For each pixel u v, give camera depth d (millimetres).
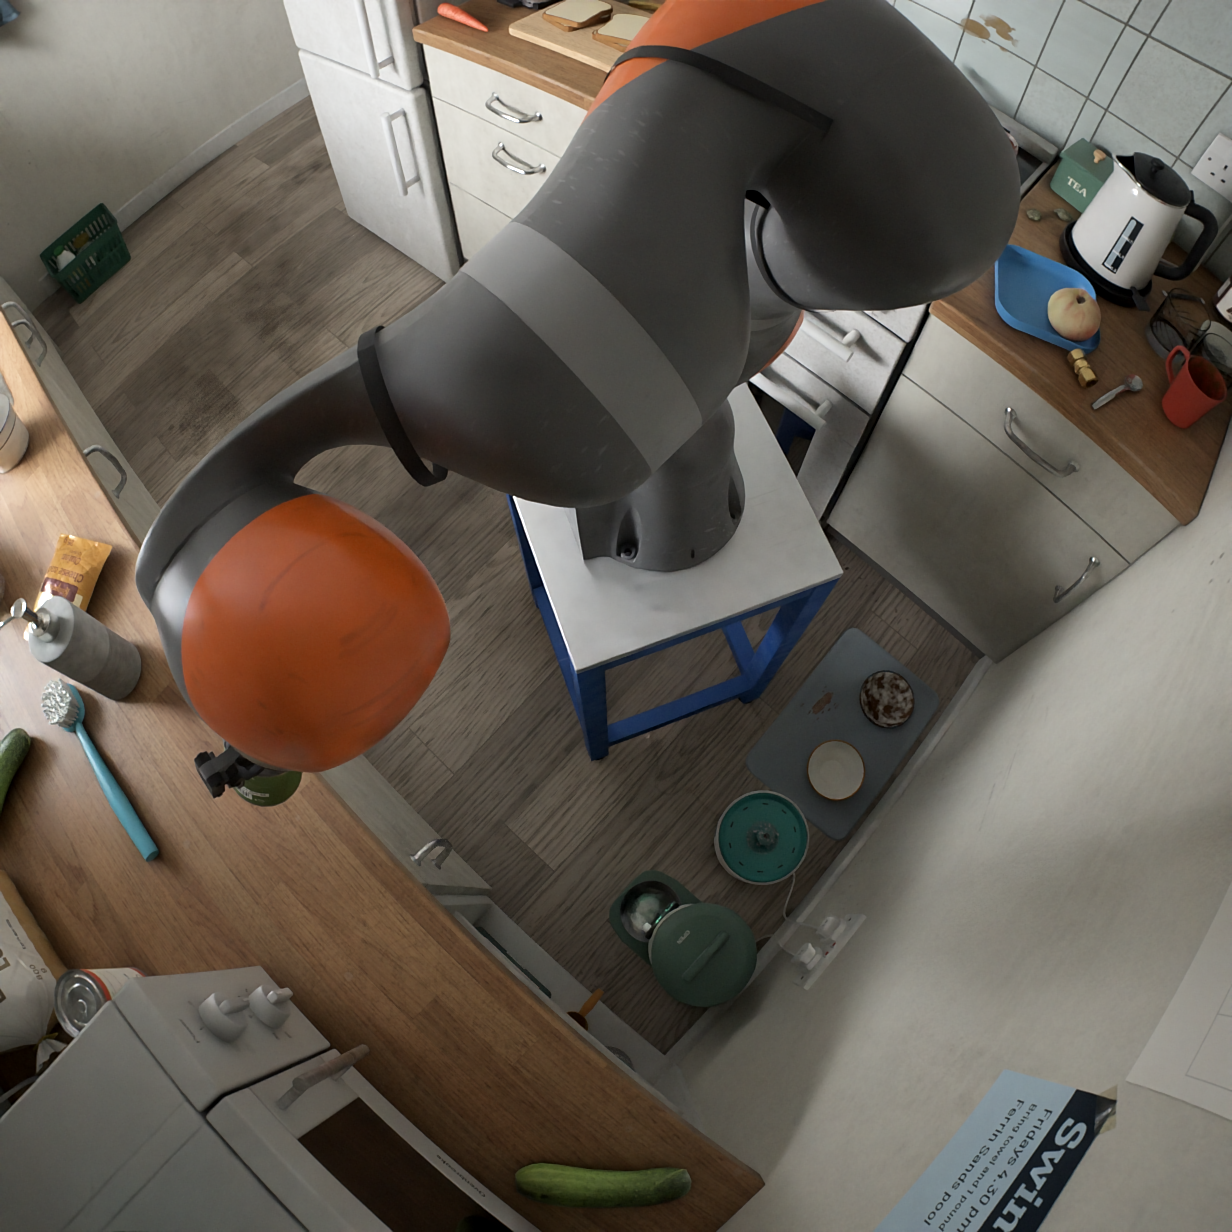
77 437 1185
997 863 818
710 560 1076
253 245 2279
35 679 810
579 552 1080
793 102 308
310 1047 619
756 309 520
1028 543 1270
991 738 1241
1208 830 447
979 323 1003
